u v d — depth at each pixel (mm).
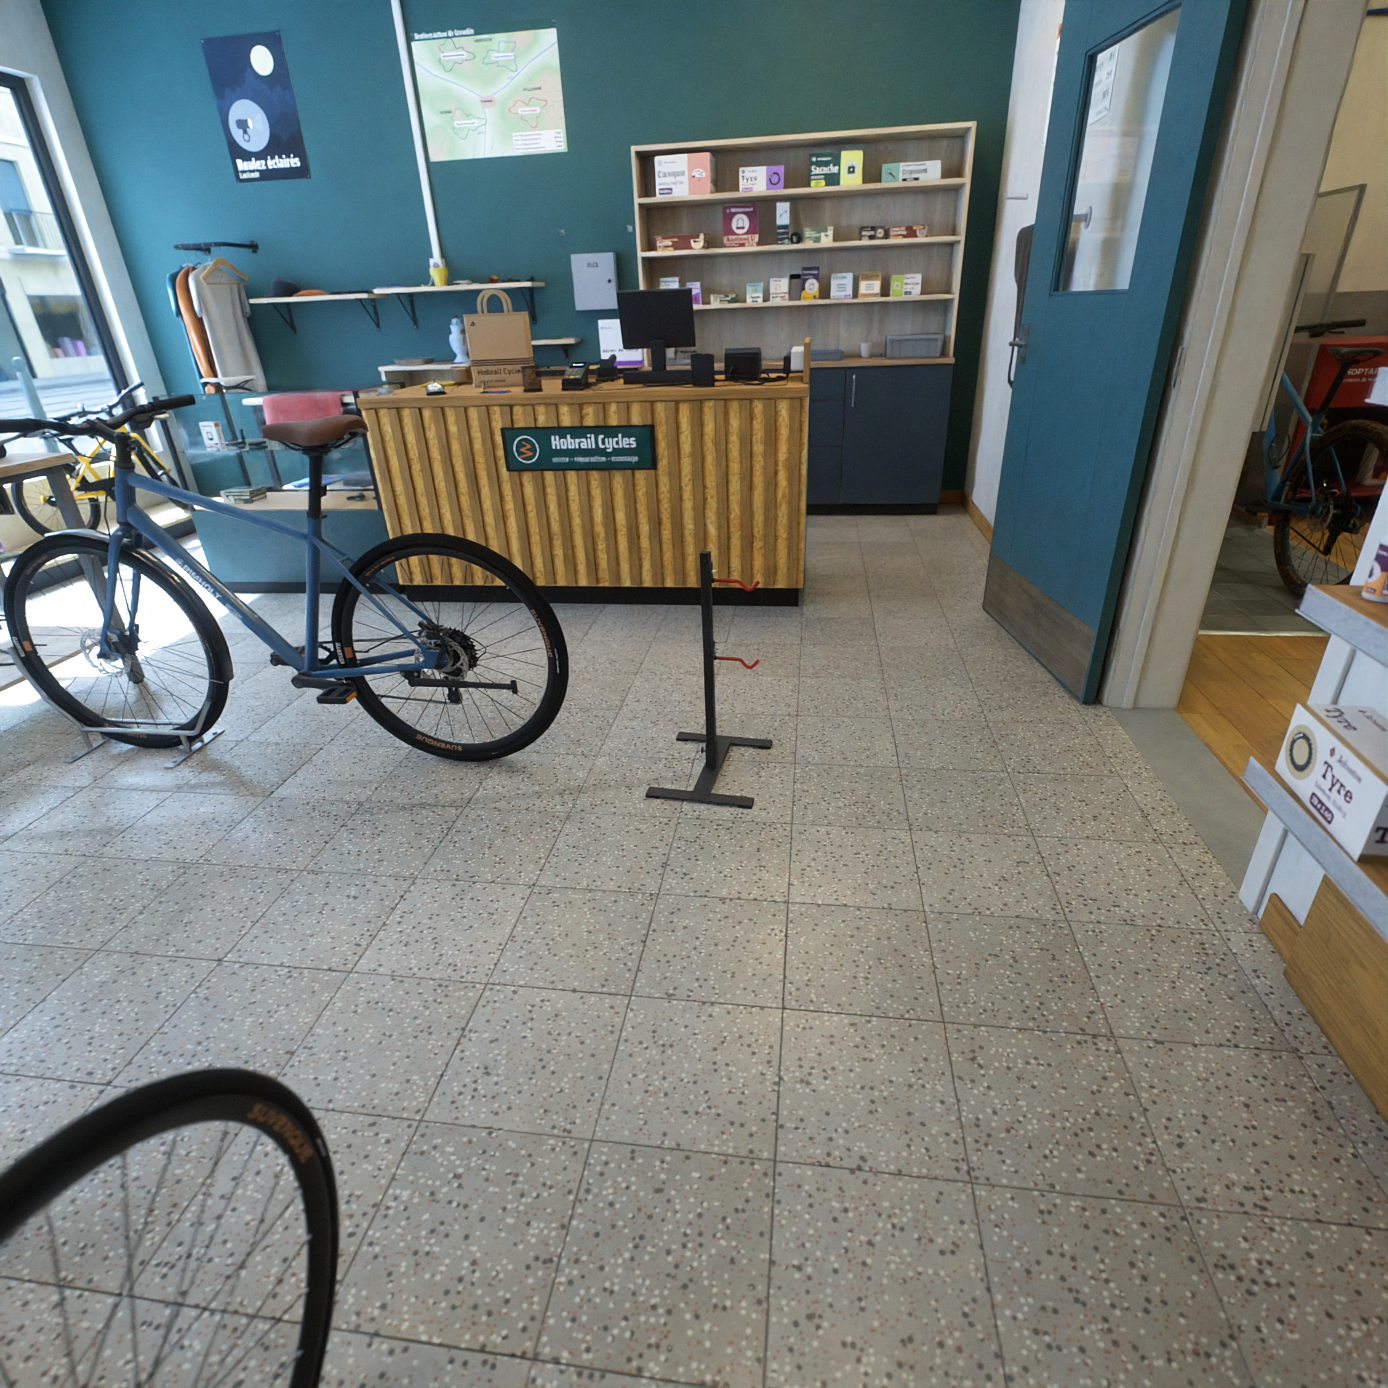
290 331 5153
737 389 3059
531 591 2082
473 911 1771
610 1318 1046
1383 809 1011
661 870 1875
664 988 1550
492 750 2334
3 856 2026
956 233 4325
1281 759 1242
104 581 2816
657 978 1573
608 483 3303
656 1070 1384
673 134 4369
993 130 4163
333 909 1795
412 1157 1257
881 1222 1142
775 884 1814
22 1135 1318
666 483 3285
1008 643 3010
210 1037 1485
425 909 1783
